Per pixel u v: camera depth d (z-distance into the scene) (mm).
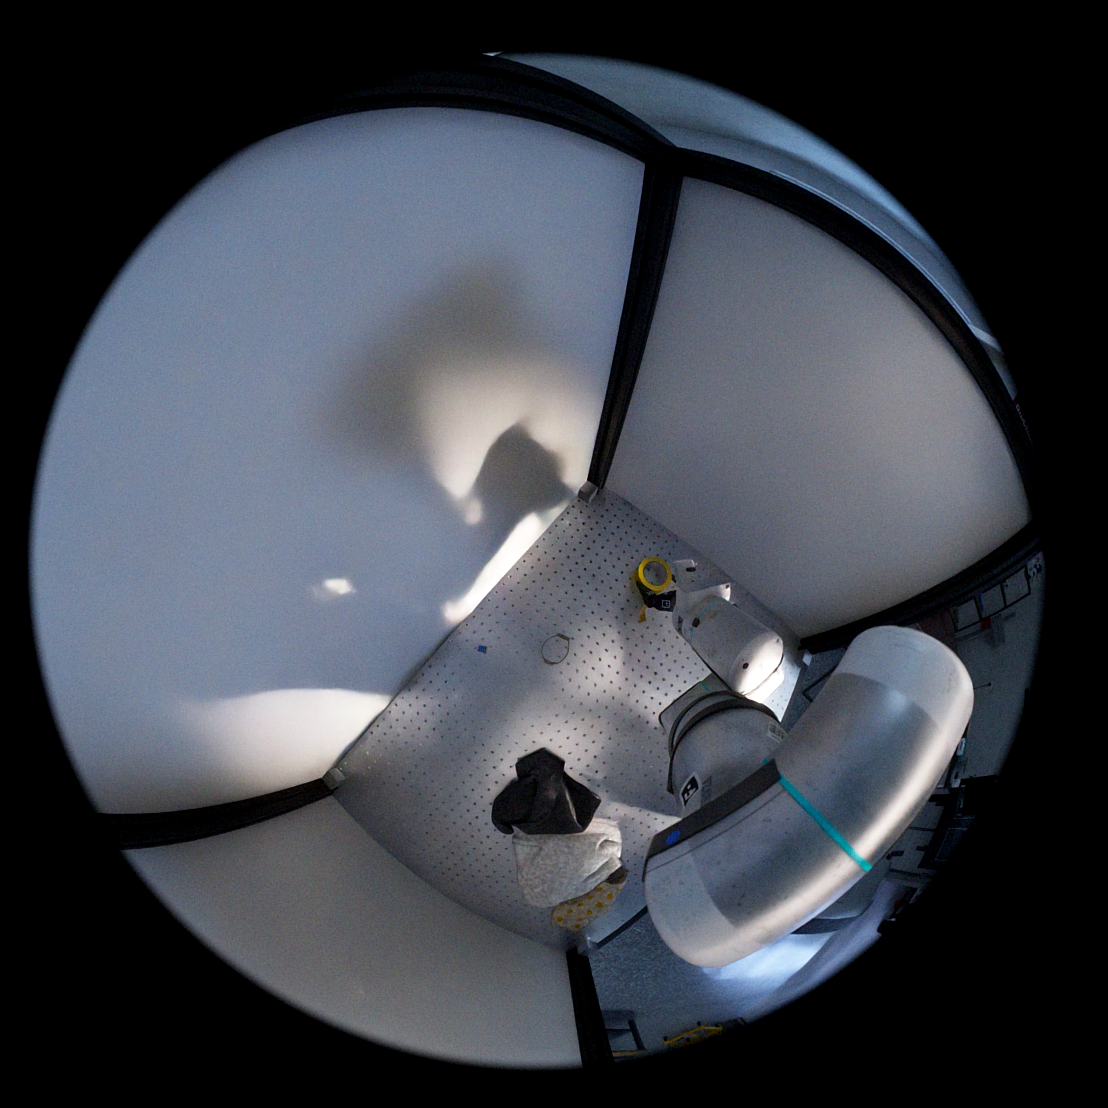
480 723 547
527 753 523
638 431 562
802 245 94
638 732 537
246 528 137
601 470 682
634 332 355
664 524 728
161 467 59
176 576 91
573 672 593
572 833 406
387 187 51
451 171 61
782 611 603
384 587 327
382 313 128
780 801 62
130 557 51
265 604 180
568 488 672
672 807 456
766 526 490
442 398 228
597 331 332
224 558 127
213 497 103
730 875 50
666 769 498
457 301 163
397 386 182
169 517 75
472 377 237
